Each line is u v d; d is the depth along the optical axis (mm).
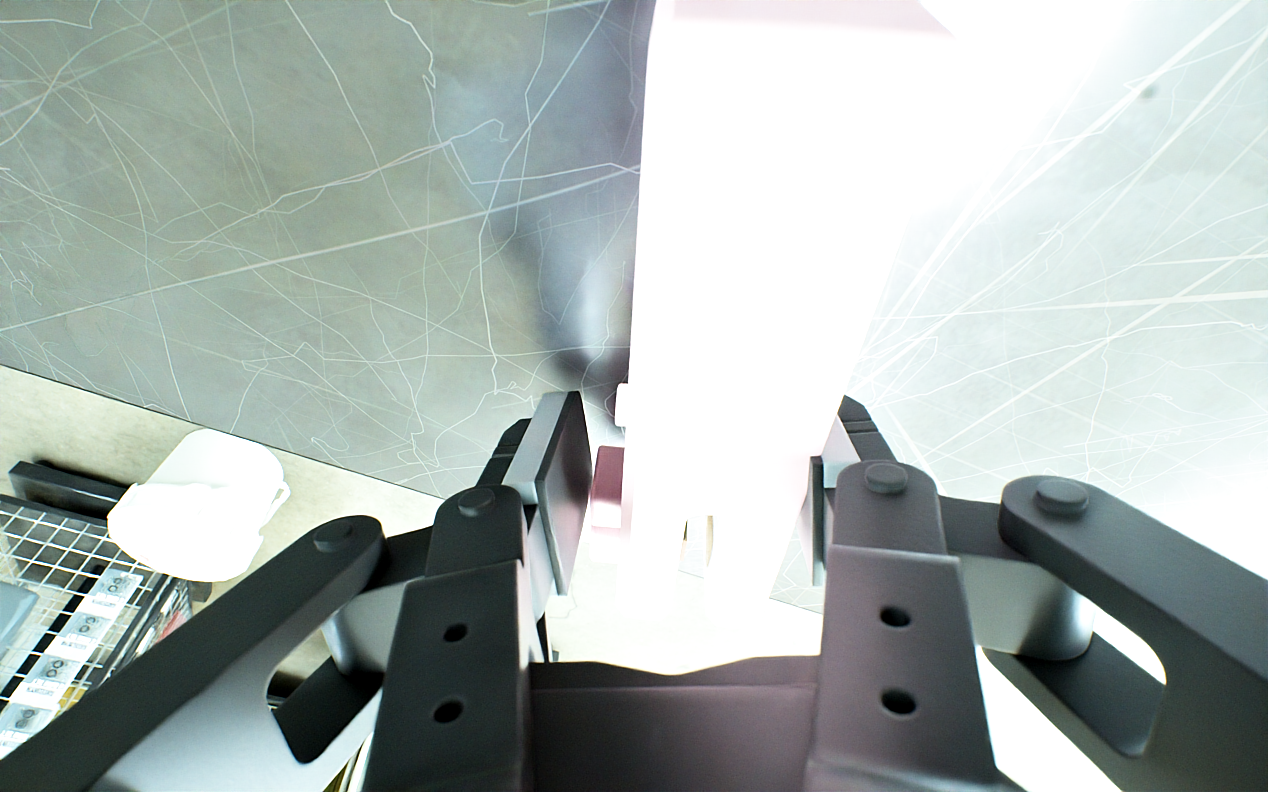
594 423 143
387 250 115
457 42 92
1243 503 150
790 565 176
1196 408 131
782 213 69
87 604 1575
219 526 1478
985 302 116
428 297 122
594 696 60
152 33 93
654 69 61
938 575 60
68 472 1796
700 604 2101
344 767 2787
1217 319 116
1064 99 93
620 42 91
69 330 132
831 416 88
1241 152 96
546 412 119
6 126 104
